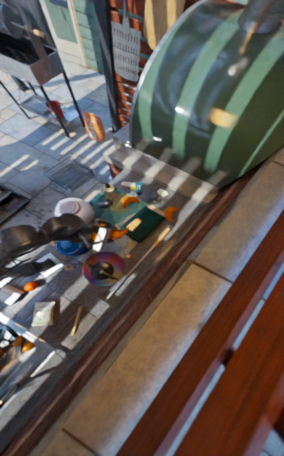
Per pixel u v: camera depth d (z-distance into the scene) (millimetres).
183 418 234
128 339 354
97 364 442
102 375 326
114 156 925
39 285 736
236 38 452
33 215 1776
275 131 477
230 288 348
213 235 419
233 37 453
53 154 2019
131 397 315
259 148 518
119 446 294
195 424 210
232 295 328
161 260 712
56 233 285
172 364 333
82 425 301
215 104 495
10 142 2052
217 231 421
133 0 931
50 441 295
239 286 331
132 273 767
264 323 236
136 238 710
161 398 279
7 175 1911
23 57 1434
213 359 257
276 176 478
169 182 886
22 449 417
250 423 171
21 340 770
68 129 2143
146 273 733
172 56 484
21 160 1978
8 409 608
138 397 316
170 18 895
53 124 2159
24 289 729
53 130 2130
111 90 1547
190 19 469
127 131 827
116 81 1483
